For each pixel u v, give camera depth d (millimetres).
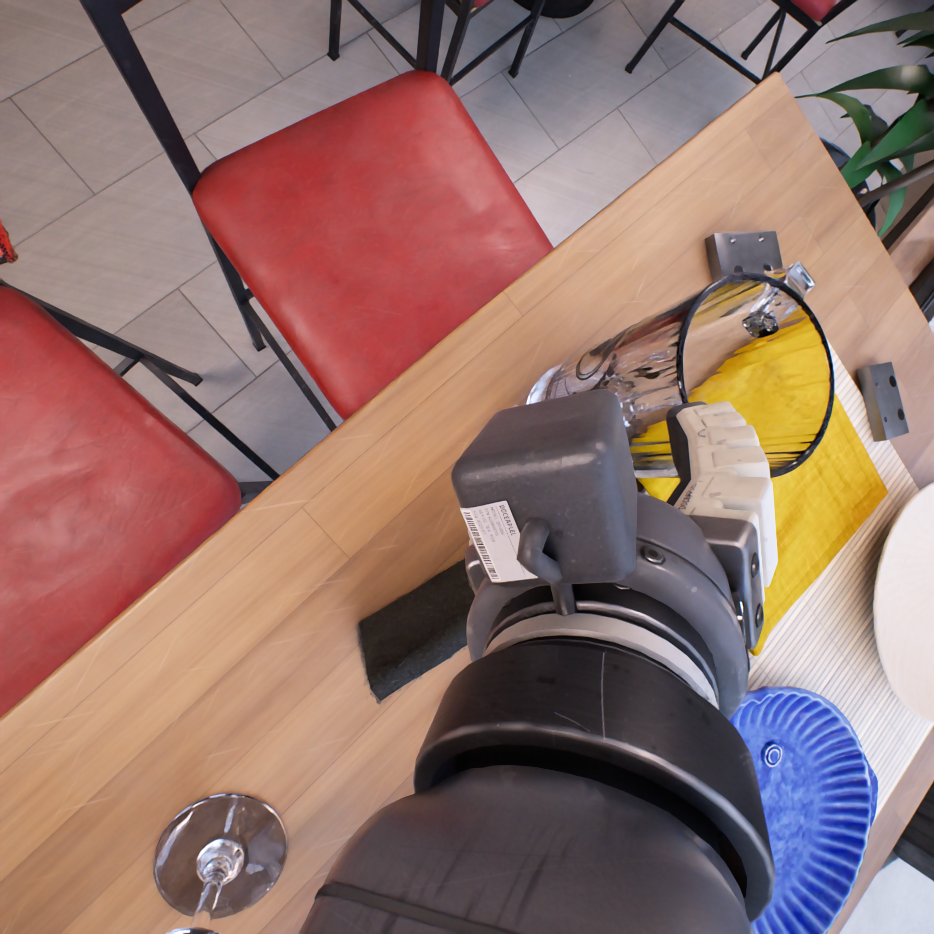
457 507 295
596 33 1547
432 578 285
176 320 1184
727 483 101
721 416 134
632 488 72
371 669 203
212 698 255
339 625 274
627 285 333
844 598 378
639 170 1577
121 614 245
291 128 552
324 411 928
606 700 51
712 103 1674
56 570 469
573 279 321
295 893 263
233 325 1222
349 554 277
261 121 1250
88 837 236
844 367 384
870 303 402
